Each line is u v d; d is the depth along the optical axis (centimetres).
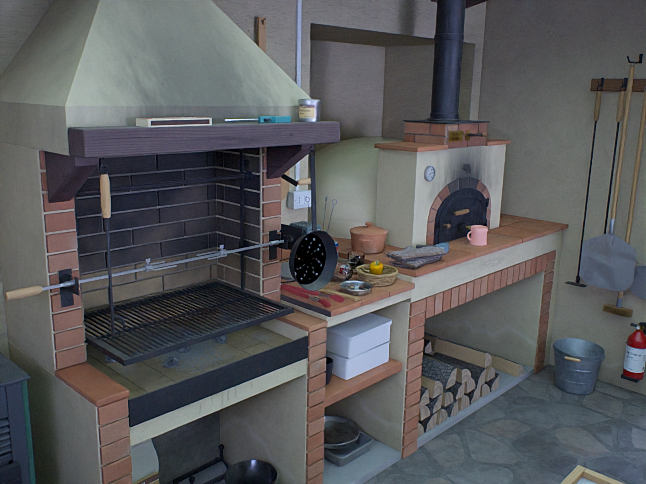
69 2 208.3
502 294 410.9
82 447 193.7
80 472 197.8
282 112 222.3
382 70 463.9
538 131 400.8
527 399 370.1
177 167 252.9
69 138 168.5
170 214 254.3
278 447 265.7
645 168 360.0
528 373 398.2
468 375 342.9
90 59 180.0
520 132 409.4
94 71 178.8
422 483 288.8
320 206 348.4
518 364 388.8
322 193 348.6
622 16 356.6
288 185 308.1
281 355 233.1
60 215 191.7
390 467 300.2
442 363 343.1
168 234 255.2
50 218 189.7
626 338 381.6
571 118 385.0
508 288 407.2
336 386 271.2
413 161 313.4
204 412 212.3
